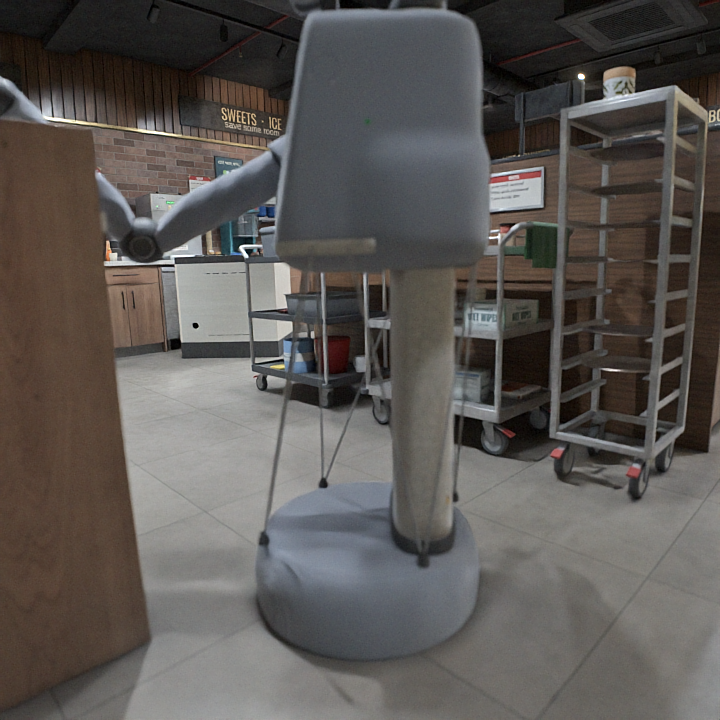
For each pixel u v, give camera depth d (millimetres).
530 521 1616
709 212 1995
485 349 2846
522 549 1459
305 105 934
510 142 8642
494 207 2671
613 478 1912
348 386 3489
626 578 1301
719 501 1692
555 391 1882
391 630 1045
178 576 1366
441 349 1050
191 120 5725
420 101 927
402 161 924
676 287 2123
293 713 928
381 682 998
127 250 1278
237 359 4612
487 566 1382
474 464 2092
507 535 1538
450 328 1061
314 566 1092
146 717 919
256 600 1262
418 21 908
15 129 845
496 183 2642
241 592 1295
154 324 5003
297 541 1191
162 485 1954
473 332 2125
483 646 1087
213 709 938
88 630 1024
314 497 1419
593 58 5512
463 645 1092
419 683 993
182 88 5626
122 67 5182
